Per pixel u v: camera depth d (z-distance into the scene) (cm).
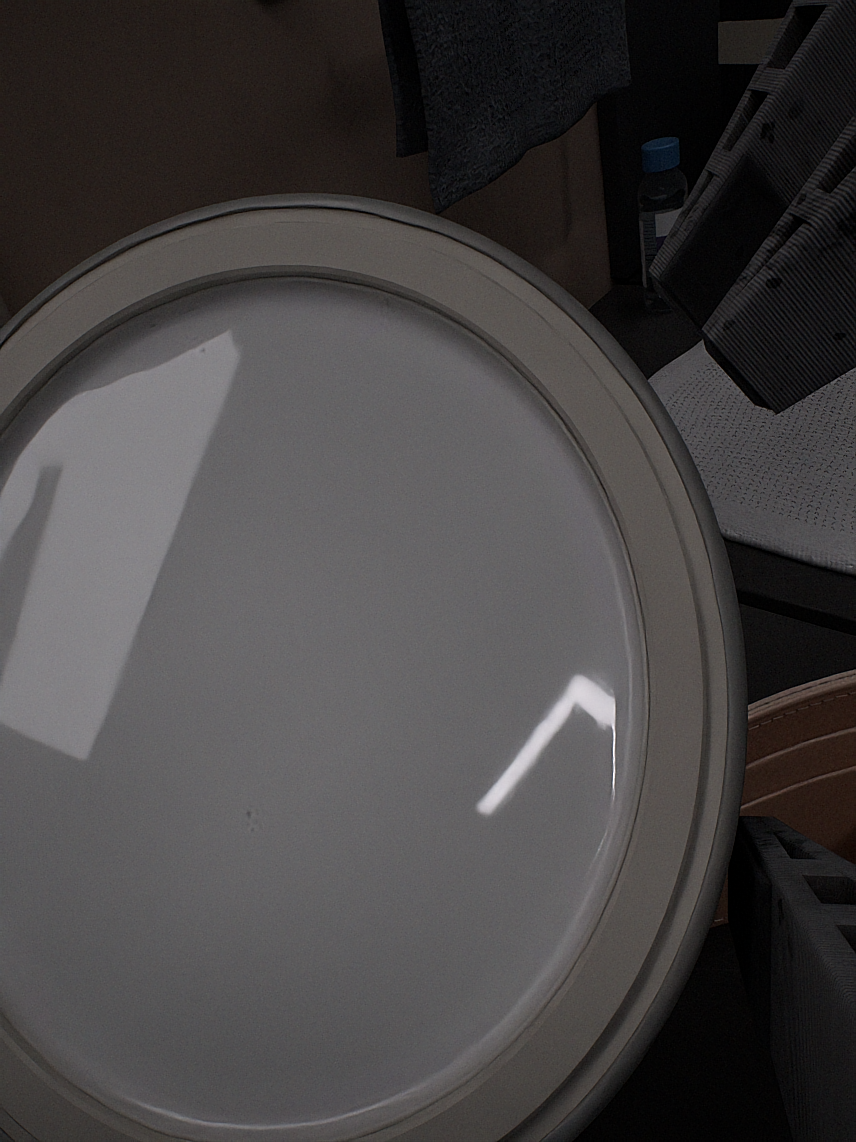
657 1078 26.5
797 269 8.3
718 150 11.1
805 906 6.7
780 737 26.3
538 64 51.0
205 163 45.6
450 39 45.2
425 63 44.4
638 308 73.2
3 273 39.0
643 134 75.4
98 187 41.5
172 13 42.5
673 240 11.1
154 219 44.1
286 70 48.2
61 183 40.1
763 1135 24.7
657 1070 26.7
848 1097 5.3
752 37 66.5
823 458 48.9
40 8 37.8
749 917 8.0
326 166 51.8
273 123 48.3
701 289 11.1
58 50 38.8
